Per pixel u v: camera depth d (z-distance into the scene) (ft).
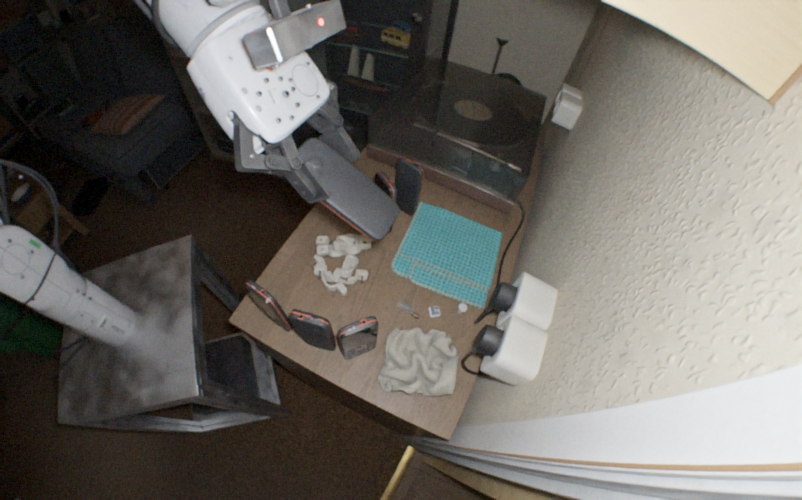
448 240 1.862
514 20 2.578
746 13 0.188
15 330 3.094
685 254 0.454
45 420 3.348
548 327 1.075
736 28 0.214
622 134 0.929
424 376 1.465
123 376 1.535
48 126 4.889
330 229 1.911
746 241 0.301
